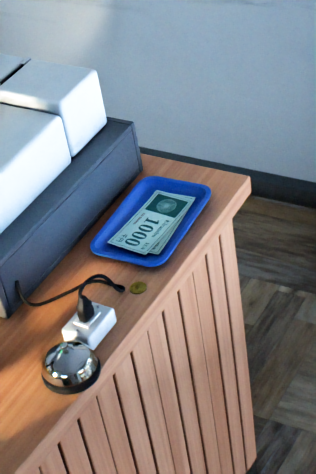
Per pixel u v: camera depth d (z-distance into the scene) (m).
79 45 3.106
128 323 1.369
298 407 2.205
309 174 2.804
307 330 2.424
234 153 2.944
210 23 2.743
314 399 2.214
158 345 1.517
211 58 2.807
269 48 2.662
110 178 1.609
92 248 1.513
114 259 1.502
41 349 1.359
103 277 1.361
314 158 2.762
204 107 2.922
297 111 2.714
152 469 1.576
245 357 1.832
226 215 1.557
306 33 2.560
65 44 3.141
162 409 1.564
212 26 2.744
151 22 2.875
